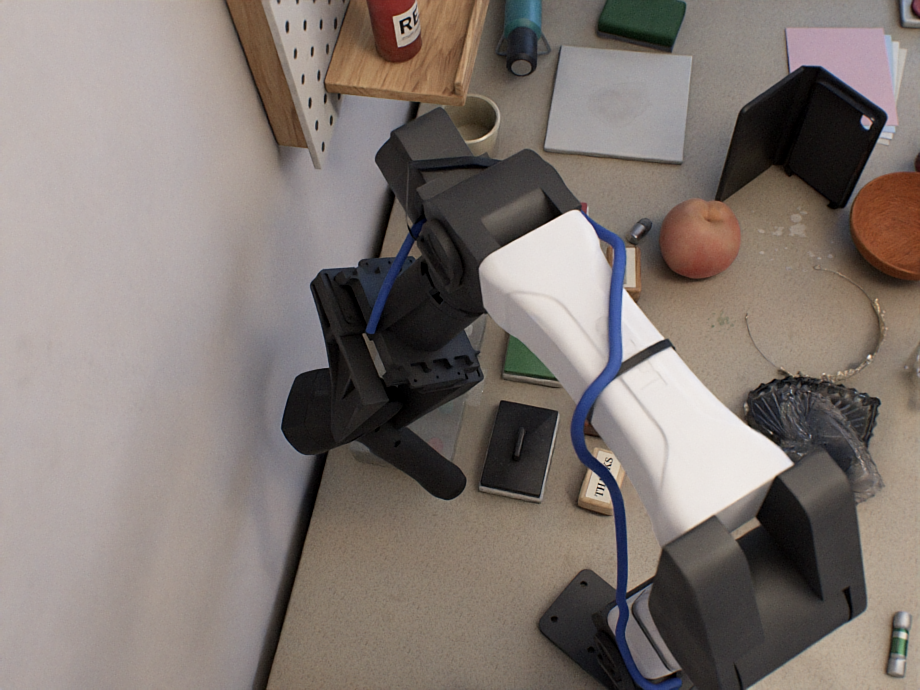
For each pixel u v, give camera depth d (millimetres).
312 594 924
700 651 491
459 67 718
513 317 556
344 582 927
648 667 715
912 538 911
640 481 507
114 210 540
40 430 499
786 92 977
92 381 543
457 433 985
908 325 1006
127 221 556
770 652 499
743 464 475
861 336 1004
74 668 568
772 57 1169
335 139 919
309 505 1006
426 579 923
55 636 542
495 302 558
